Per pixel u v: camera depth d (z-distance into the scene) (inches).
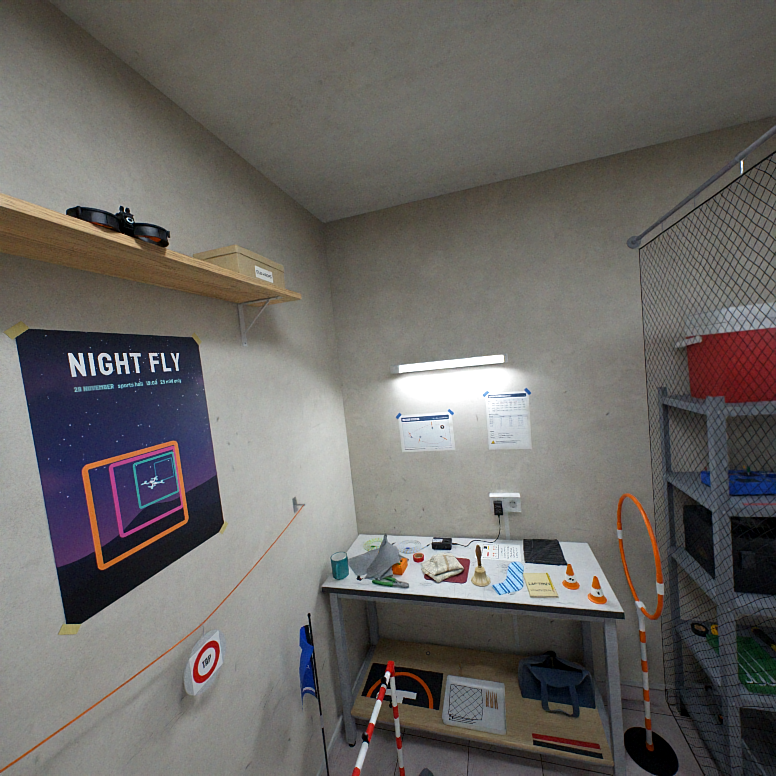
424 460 75.09
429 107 45.52
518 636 72.23
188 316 39.97
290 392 58.87
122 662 30.22
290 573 54.63
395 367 72.55
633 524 65.12
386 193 66.81
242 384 47.69
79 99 30.66
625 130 54.74
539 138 54.52
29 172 26.77
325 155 53.29
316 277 71.62
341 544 72.45
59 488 26.90
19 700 23.79
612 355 63.79
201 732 37.10
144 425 33.81
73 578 27.28
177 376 37.85
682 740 59.67
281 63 36.97
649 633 65.90
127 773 29.87
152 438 34.49
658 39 38.78
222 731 39.72
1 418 24.10
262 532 49.11
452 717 60.31
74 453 28.05
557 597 52.77
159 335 36.24
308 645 48.78
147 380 34.50
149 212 36.31
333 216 74.28
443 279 70.89
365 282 75.42
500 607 53.30
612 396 64.33
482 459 71.72
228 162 48.71
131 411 32.71
